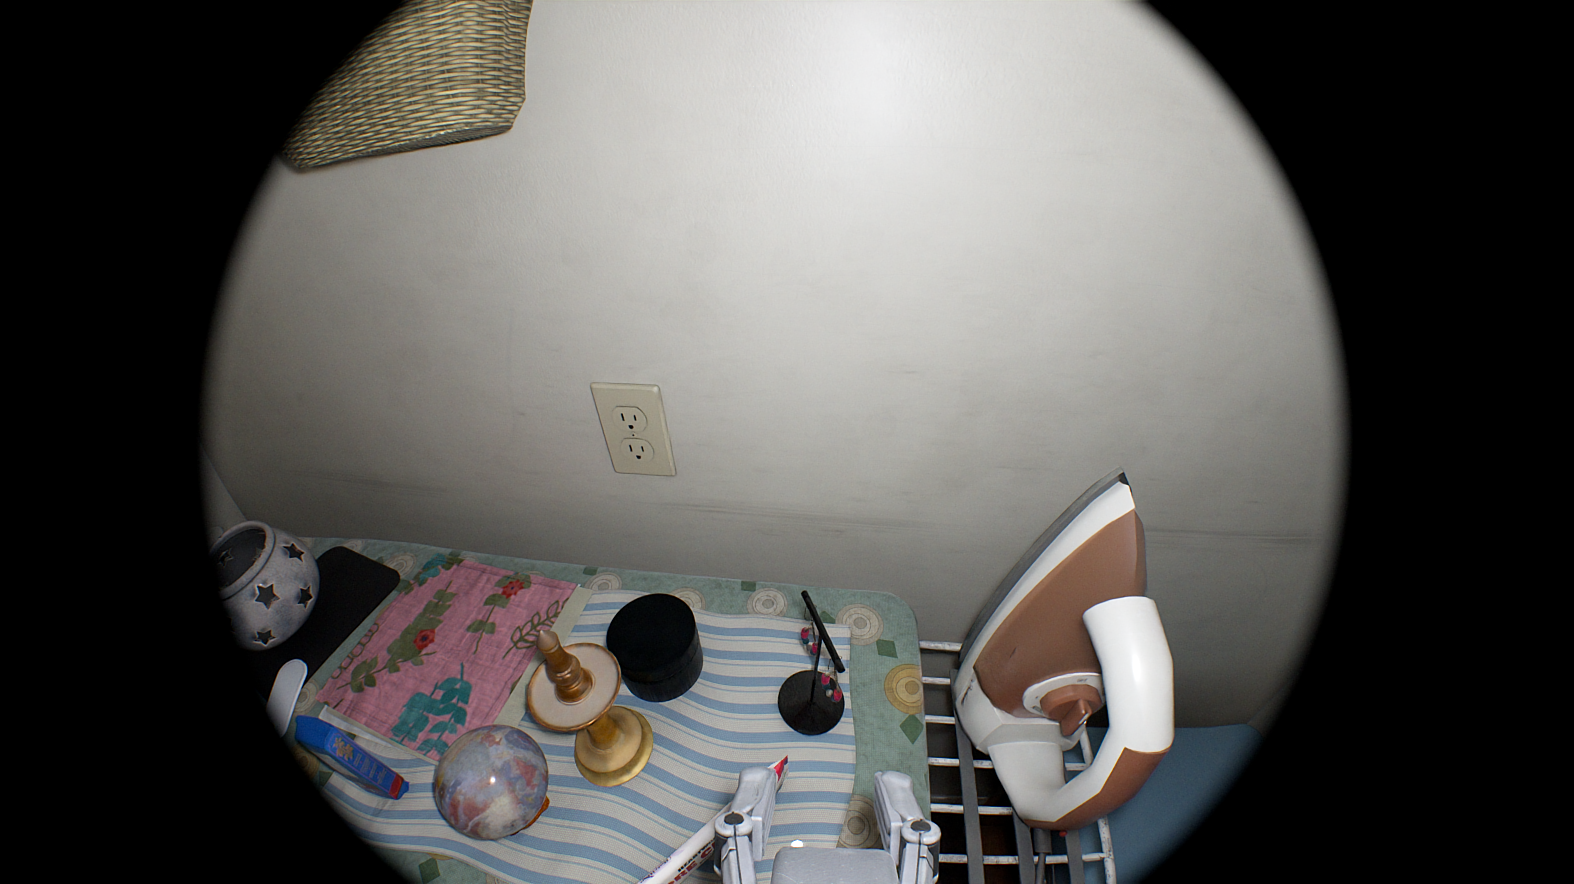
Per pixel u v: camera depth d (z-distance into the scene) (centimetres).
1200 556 50.9
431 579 53.9
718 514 56.5
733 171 34.8
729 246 38.1
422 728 40.0
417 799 35.1
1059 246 34.7
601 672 34.1
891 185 34.0
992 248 35.6
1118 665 24.6
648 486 55.3
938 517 52.3
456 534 66.4
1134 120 28.9
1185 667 64.1
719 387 46.1
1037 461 46.3
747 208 36.3
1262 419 40.0
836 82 30.6
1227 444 42.1
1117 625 25.6
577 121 33.8
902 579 59.1
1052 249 34.9
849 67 29.9
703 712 42.1
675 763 38.7
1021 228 34.4
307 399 54.8
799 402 45.9
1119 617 25.8
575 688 32.0
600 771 36.5
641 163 35.2
